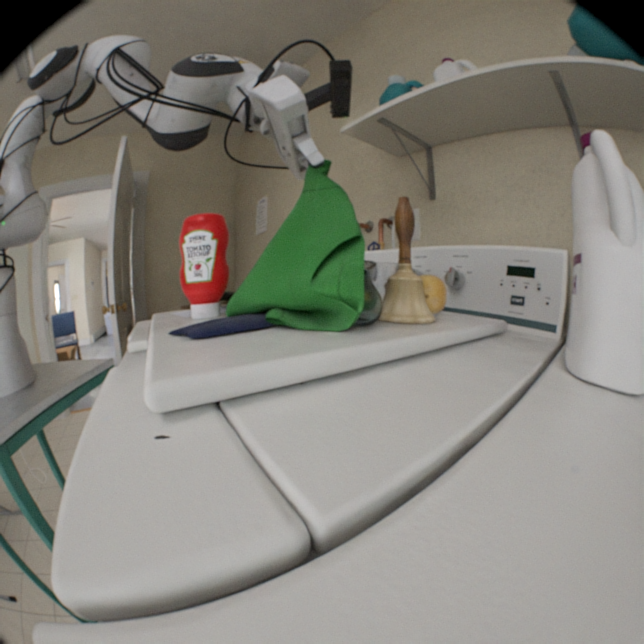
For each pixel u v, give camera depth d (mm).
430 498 76
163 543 53
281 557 62
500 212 567
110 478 73
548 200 444
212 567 51
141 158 1559
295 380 162
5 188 153
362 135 643
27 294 1235
